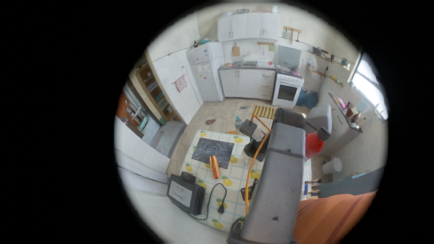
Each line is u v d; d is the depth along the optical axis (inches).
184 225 8.00
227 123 67.69
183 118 61.75
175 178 14.05
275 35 32.51
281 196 3.26
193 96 67.61
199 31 31.36
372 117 13.81
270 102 82.24
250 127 10.21
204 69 52.33
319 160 49.36
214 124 67.51
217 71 59.87
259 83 65.45
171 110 76.38
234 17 21.01
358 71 15.44
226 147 22.82
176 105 50.59
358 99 22.16
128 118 48.27
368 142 16.90
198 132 25.82
